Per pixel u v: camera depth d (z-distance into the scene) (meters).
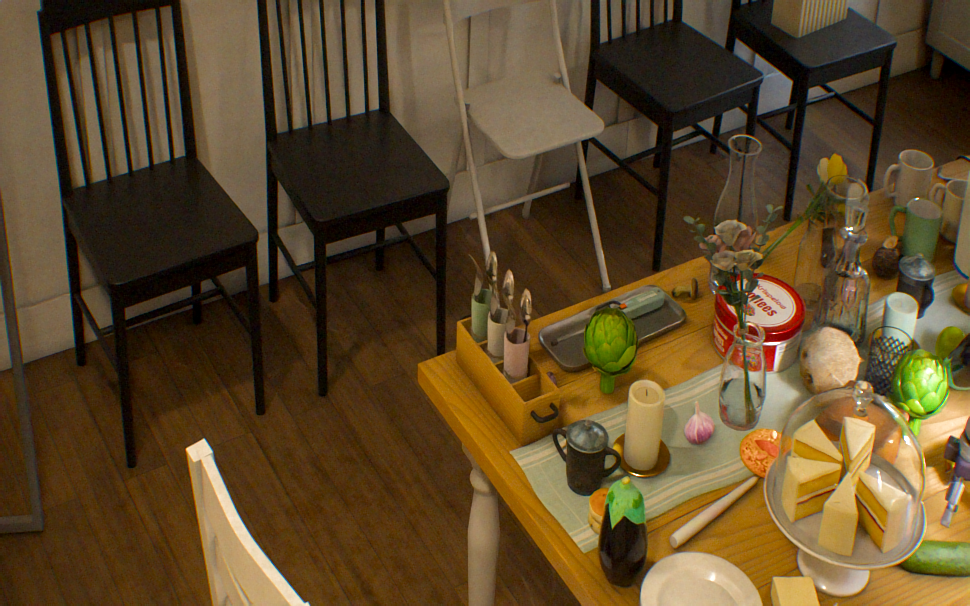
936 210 3.211
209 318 4.332
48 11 3.683
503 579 3.586
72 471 3.802
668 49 4.693
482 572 3.052
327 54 4.291
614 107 5.008
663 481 2.633
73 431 3.921
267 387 4.102
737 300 2.686
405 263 4.601
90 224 3.764
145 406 4.014
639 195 4.980
